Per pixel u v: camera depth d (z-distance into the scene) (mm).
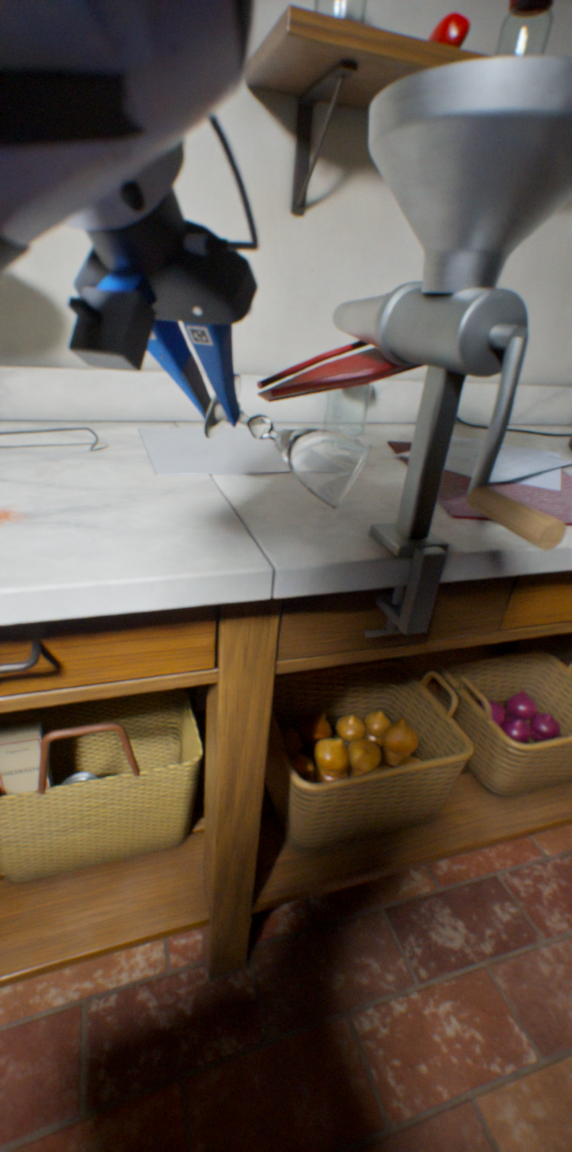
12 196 176
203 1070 850
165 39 167
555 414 1266
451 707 1039
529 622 738
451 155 360
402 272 1020
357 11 819
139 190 273
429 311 445
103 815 860
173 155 283
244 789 722
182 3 163
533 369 1212
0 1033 874
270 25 796
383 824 1007
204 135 831
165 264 330
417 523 532
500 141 344
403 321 478
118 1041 872
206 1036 885
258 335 997
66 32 155
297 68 741
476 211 385
